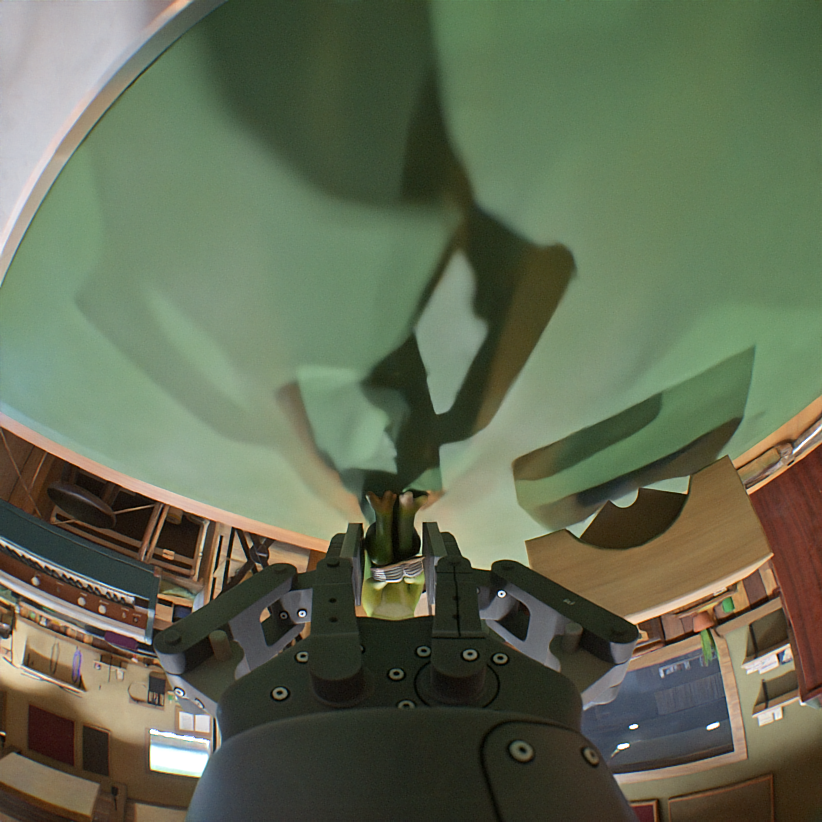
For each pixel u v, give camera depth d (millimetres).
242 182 61
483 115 55
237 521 178
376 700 64
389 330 95
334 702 61
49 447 120
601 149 60
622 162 62
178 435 119
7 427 105
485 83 50
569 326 97
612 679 77
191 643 70
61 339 78
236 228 68
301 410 115
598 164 63
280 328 91
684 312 94
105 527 962
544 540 168
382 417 121
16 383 86
